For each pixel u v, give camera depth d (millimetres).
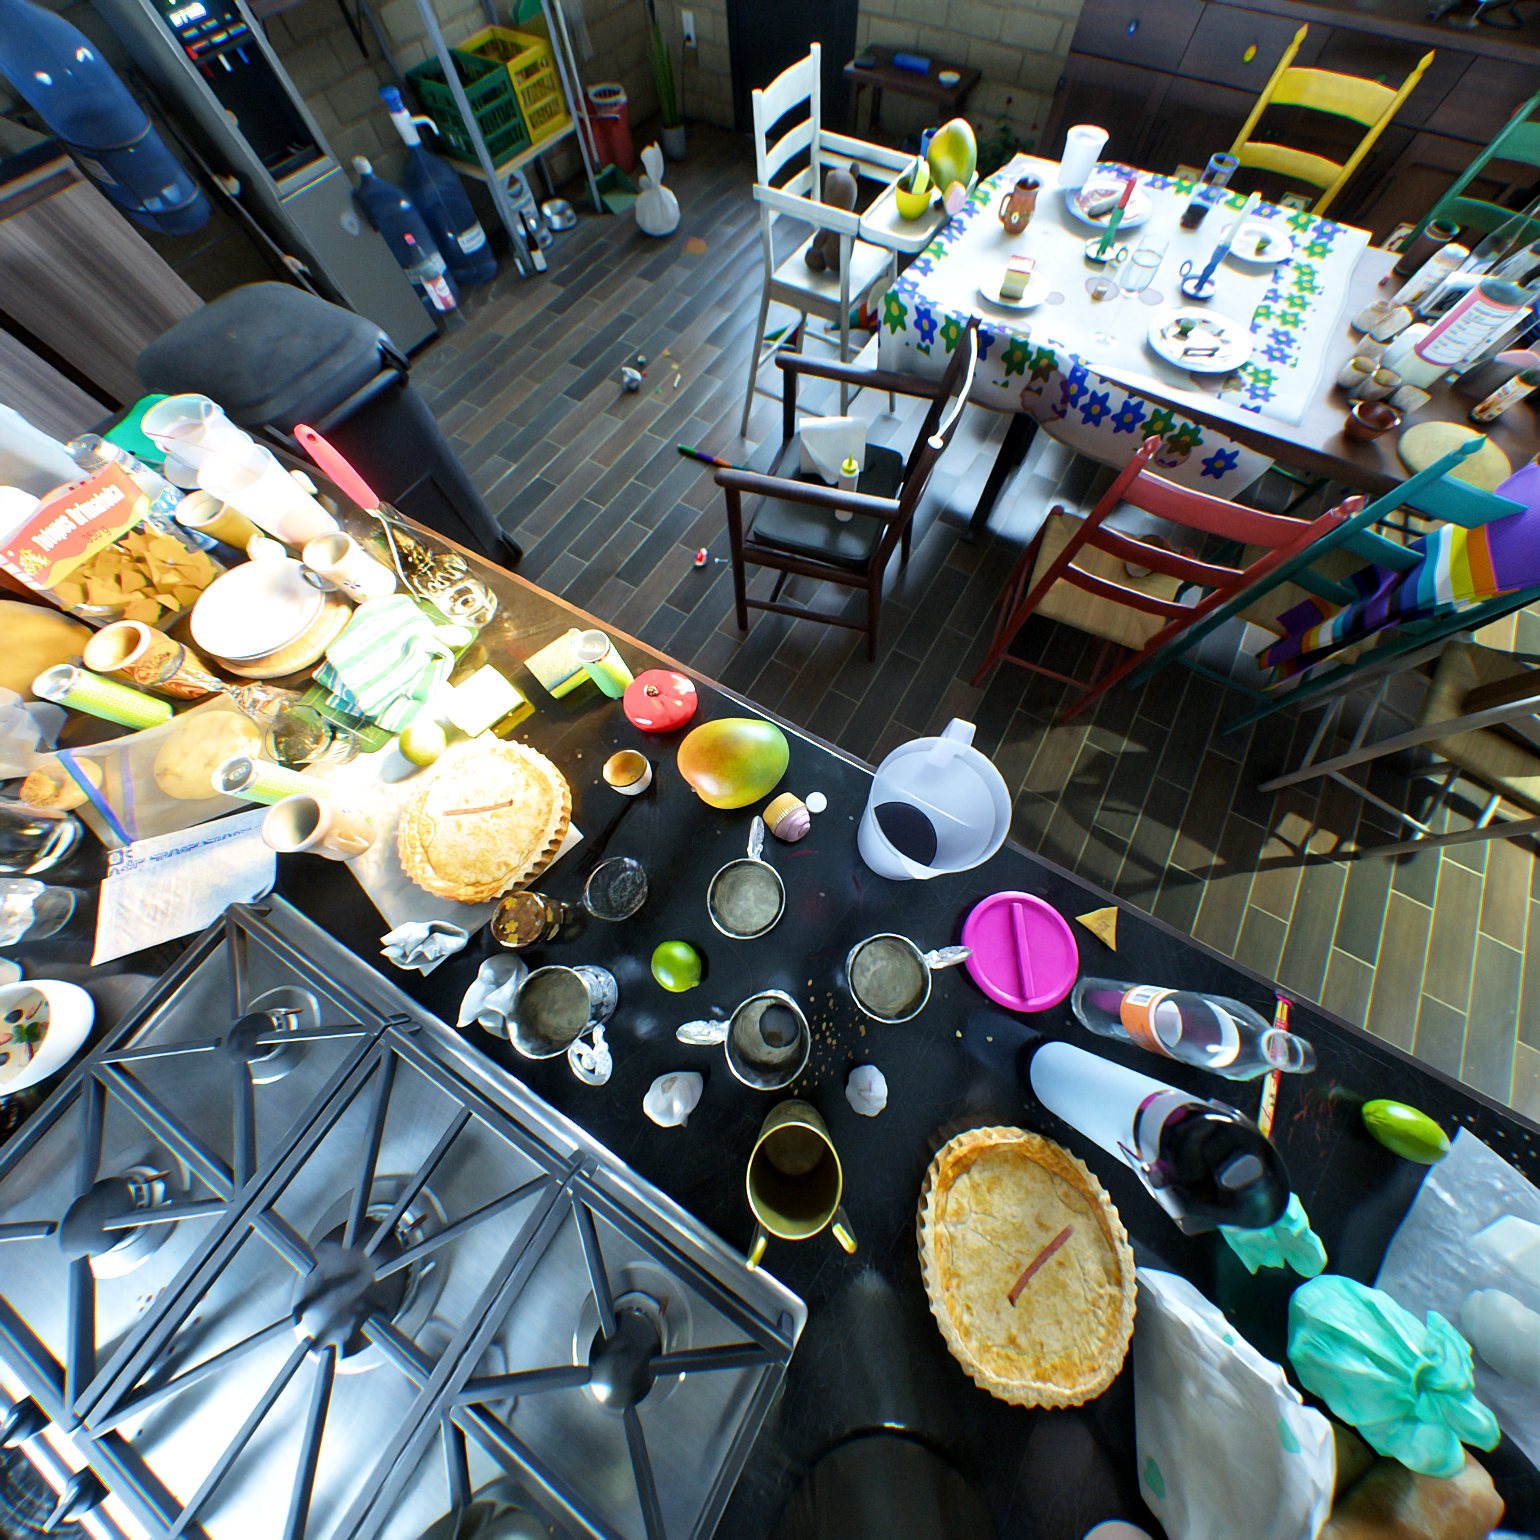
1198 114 1999
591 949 629
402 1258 488
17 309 1409
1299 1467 352
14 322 1425
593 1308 506
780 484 1246
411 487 1492
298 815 616
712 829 680
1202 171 2104
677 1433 477
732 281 2610
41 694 637
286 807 601
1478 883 1543
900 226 1429
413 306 2321
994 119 2552
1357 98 1454
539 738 728
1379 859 1570
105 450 775
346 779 708
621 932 636
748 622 1888
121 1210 515
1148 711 1750
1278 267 1363
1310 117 1878
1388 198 1937
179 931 633
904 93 2414
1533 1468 467
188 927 635
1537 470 919
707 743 601
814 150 1599
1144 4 1862
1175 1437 436
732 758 594
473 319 2519
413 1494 464
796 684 1796
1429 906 1520
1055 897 647
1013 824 1616
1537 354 1174
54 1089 581
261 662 754
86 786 647
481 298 2577
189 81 1591
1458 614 1099
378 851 673
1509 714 1073
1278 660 1285
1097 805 1636
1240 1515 382
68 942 637
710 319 2505
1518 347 1245
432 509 1587
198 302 1673
